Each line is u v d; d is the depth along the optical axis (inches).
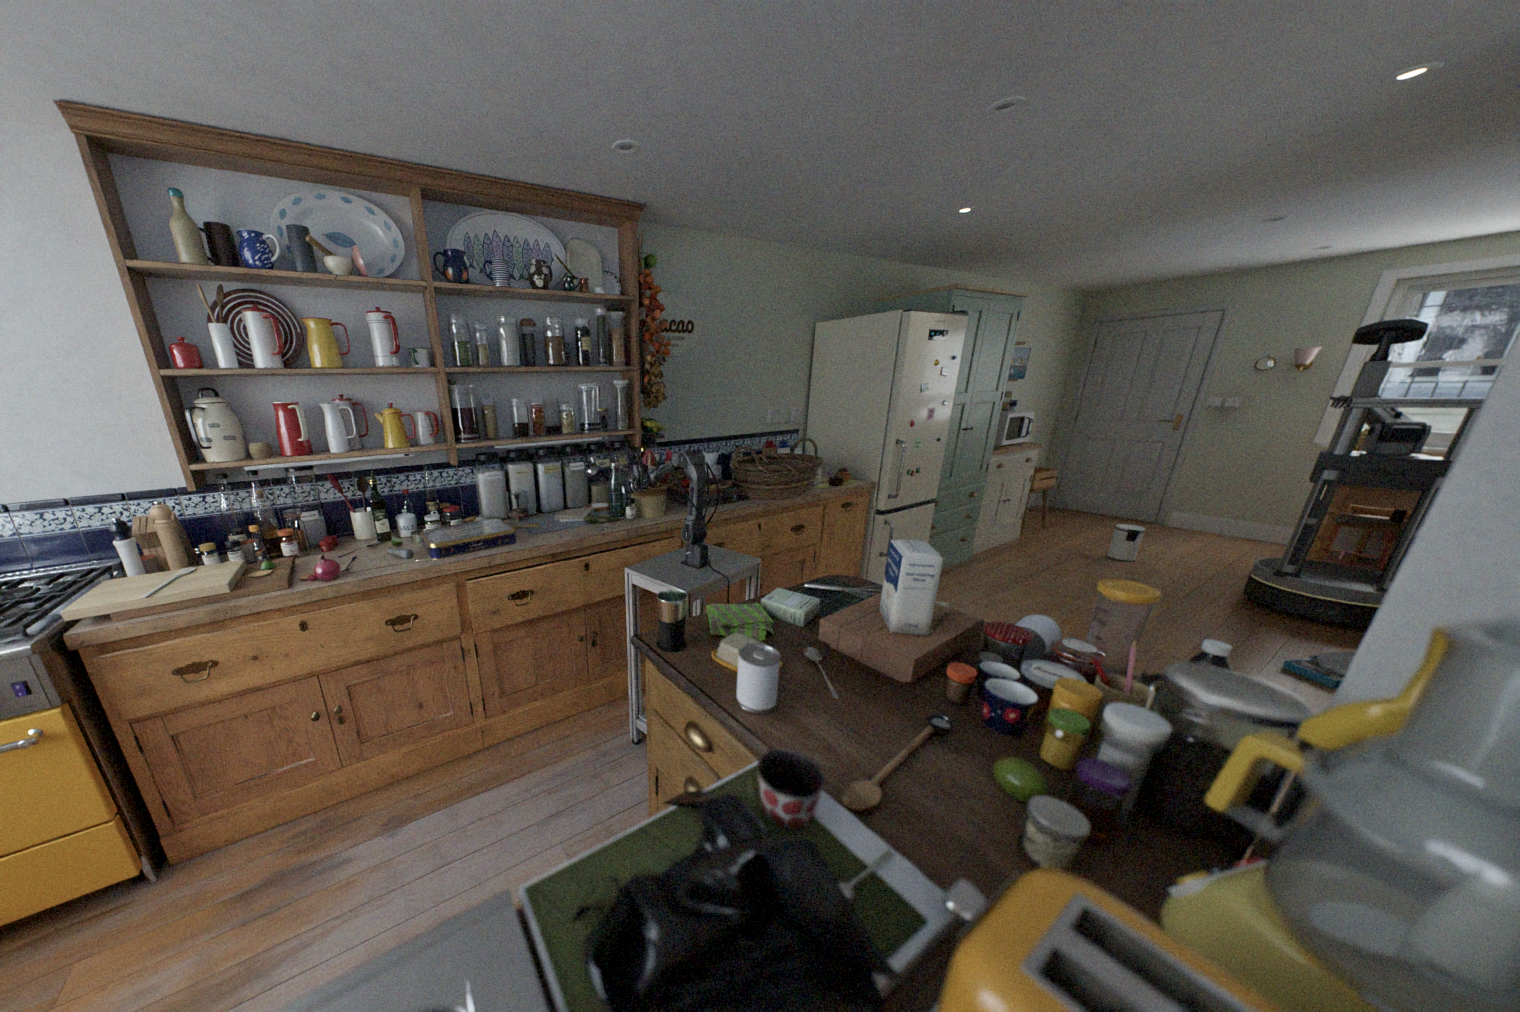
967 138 67.30
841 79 53.29
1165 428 184.44
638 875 21.81
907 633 41.72
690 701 42.38
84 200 60.52
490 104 55.87
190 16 41.76
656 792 52.73
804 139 66.16
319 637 63.93
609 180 77.21
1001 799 28.75
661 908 19.99
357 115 57.22
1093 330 196.83
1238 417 168.65
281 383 74.92
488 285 80.29
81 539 68.04
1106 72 53.52
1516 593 20.60
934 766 31.35
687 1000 18.64
